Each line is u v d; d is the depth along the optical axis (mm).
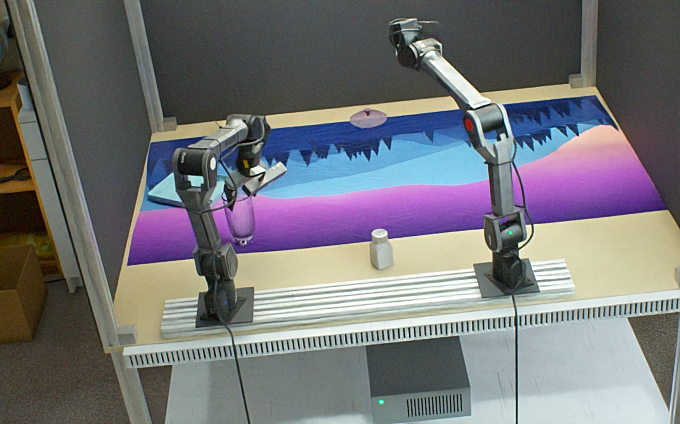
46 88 2114
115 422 3420
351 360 3219
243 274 2685
